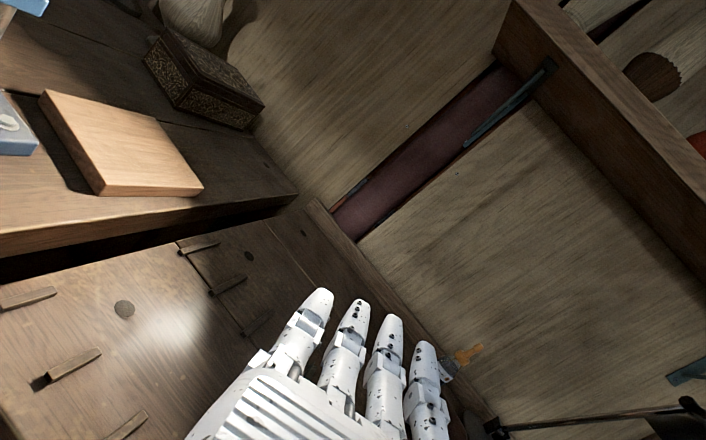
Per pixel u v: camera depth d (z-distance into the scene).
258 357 0.095
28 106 0.337
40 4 0.226
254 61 0.773
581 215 0.636
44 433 0.207
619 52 0.590
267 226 0.589
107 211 0.326
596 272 0.641
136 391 0.261
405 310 0.728
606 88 0.429
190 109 0.587
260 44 0.764
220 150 0.596
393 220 0.732
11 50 0.369
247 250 0.494
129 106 0.471
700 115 0.571
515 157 0.654
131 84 0.513
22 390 0.212
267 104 0.777
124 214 0.340
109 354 0.263
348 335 0.145
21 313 0.238
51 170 0.309
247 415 0.056
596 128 0.510
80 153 0.330
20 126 0.290
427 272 0.727
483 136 0.708
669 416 0.411
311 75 0.741
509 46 0.557
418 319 0.745
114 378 0.255
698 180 0.415
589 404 0.673
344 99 0.728
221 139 0.629
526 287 0.677
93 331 0.265
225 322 0.373
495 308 0.698
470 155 0.675
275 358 0.103
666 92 0.484
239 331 0.380
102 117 0.380
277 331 0.429
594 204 0.628
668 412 0.462
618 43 0.589
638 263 0.621
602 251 0.634
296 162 0.776
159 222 0.403
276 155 0.787
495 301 0.697
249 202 0.569
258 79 0.775
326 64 0.729
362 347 0.141
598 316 0.650
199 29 0.631
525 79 0.599
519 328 0.691
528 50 0.512
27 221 0.262
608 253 0.632
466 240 0.697
